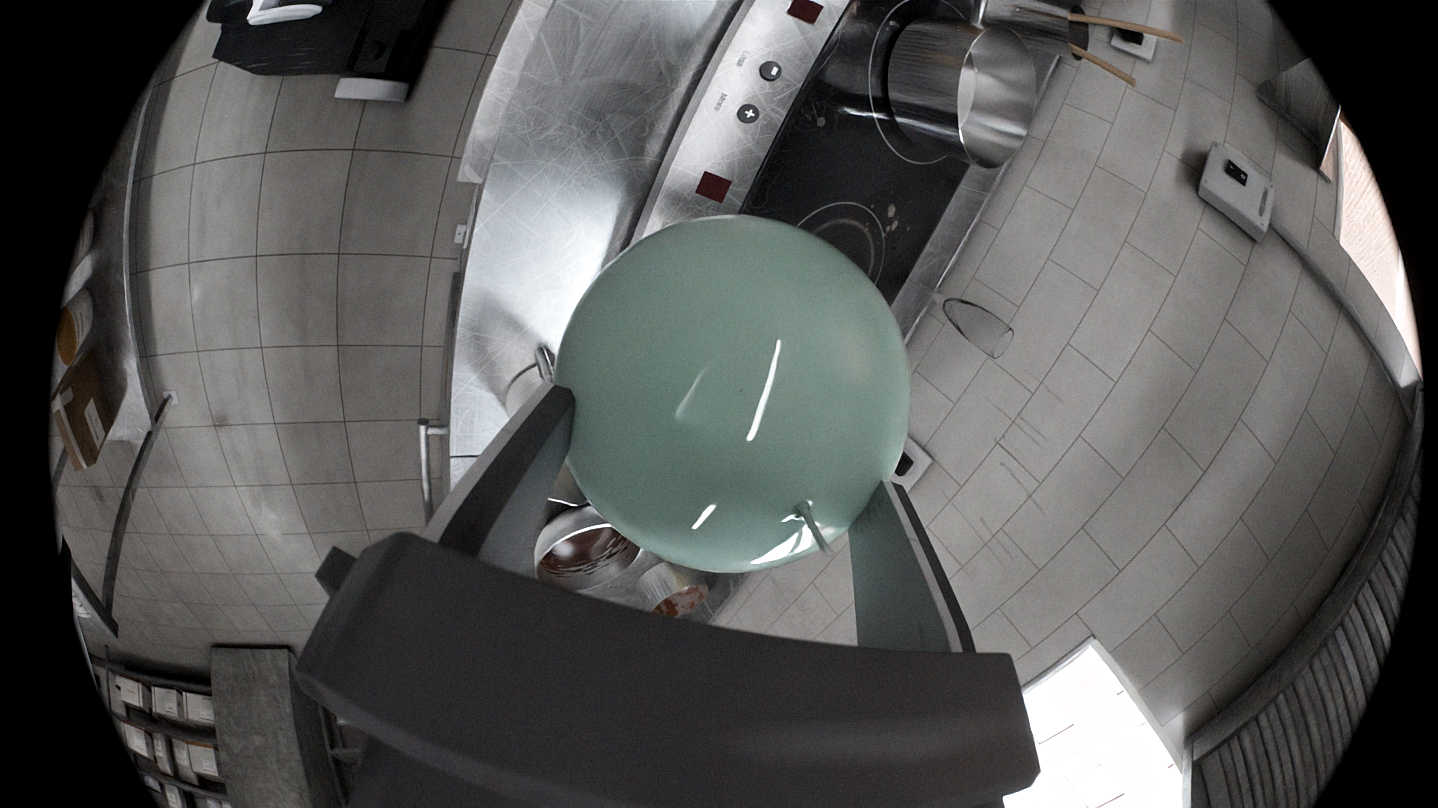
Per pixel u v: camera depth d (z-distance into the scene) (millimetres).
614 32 253
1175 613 362
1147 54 253
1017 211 552
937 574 85
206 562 785
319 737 1258
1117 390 461
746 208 380
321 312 823
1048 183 499
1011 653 576
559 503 626
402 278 944
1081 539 504
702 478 94
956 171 478
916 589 84
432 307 1060
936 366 700
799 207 409
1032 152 506
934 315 696
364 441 1158
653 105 325
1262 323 248
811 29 274
